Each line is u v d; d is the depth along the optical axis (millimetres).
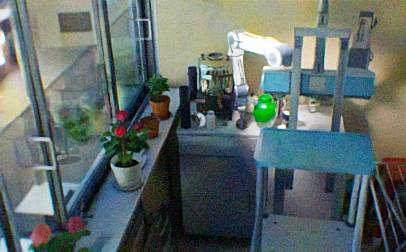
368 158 2142
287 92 2457
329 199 3095
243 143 3001
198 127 3004
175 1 3102
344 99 3240
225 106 3093
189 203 3270
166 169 3658
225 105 3090
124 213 2206
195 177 3166
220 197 3210
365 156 2157
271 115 2943
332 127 2410
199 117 3030
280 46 2484
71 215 2099
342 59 2245
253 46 2623
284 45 2496
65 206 2014
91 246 2025
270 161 2139
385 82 3147
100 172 2402
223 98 3069
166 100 3010
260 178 2215
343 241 2463
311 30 2222
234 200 3205
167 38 3223
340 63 2256
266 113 2931
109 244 2032
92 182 2309
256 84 3282
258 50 2588
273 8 3033
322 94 2426
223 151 3048
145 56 3262
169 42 3234
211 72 3007
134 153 2404
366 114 3267
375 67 3111
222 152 3052
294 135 2334
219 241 3412
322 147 2233
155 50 3277
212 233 3359
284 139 2305
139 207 2657
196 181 3179
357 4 2949
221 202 3228
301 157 2165
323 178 3031
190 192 3227
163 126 2904
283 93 2464
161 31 3207
